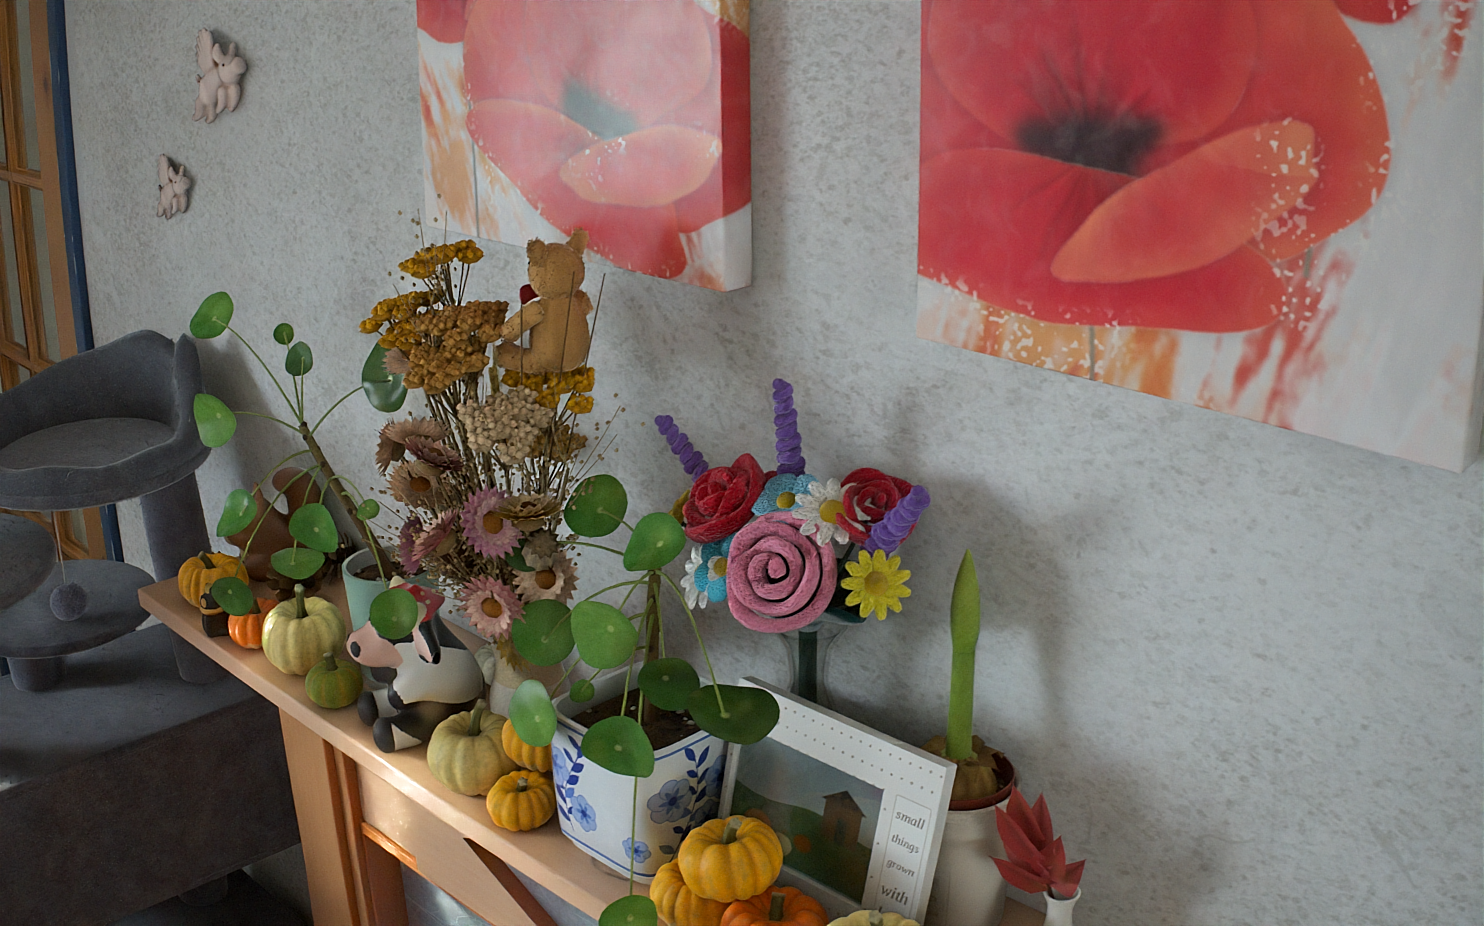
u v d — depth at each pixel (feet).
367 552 5.311
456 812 4.483
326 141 5.526
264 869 7.691
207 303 5.535
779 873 3.999
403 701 4.737
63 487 5.738
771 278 4.129
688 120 4.030
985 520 3.818
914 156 3.699
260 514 5.937
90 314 7.555
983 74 3.354
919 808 3.686
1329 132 2.816
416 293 4.471
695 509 3.987
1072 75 3.195
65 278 7.729
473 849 5.104
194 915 7.217
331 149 5.513
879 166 3.781
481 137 4.666
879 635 4.167
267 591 5.910
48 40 7.196
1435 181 2.685
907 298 3.823
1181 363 3.184
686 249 4.155
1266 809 3.417
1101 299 3.287
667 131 4.095
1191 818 3.575
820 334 4.055
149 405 6.587
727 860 3.729
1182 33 2.986
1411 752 3.115
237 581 5.266
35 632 6.381
